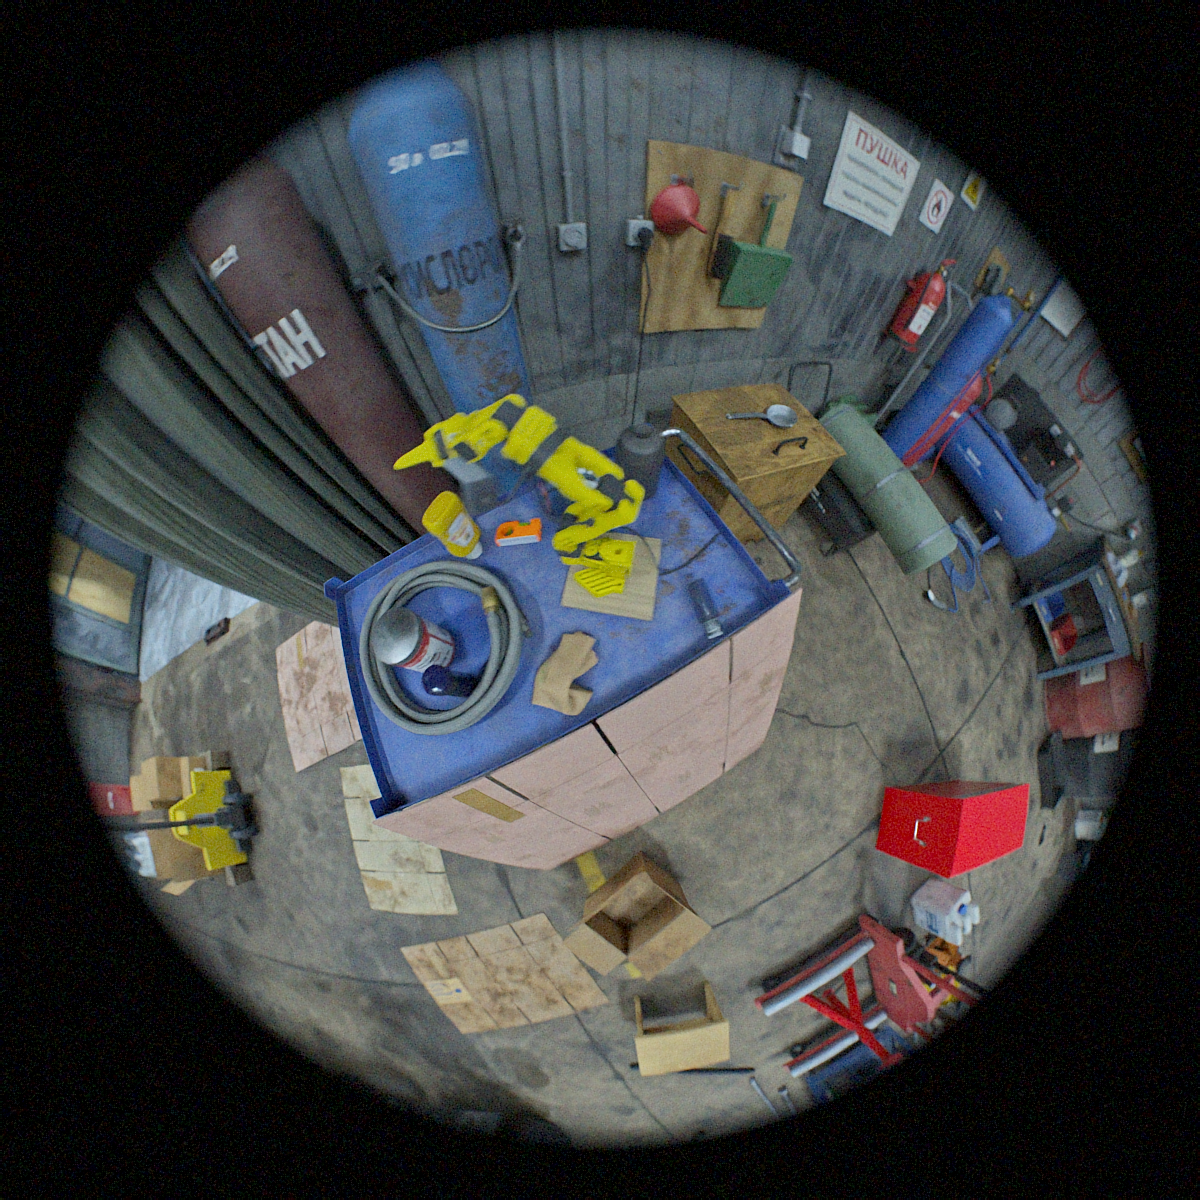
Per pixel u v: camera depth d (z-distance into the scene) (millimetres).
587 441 1269
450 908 808
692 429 920
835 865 831
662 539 572
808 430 879
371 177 168
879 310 885
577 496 313
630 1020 593
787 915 767
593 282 670
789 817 943
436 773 418
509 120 221
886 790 922
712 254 620
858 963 583
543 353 840
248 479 430
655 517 591
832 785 974
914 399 1156
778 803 970
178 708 1014
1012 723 920
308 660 1201
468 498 295
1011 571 1324
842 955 564
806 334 998
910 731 1018
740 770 1034
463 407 661
